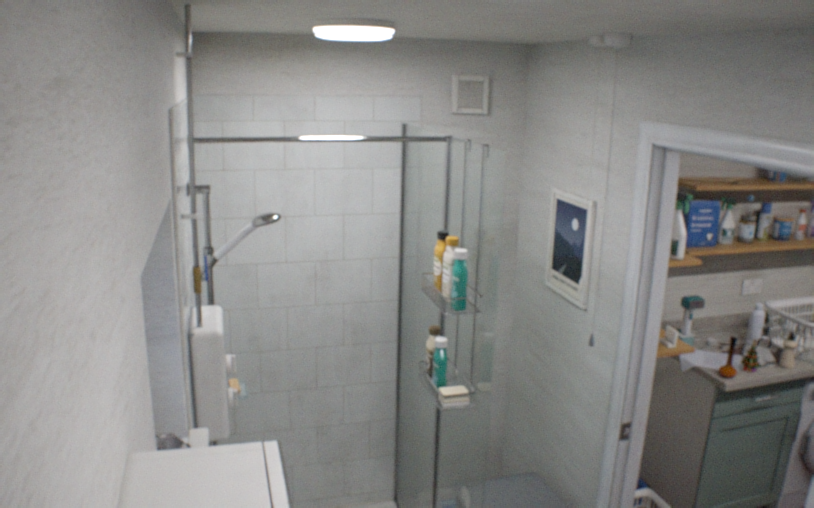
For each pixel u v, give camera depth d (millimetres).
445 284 2125
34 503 335
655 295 2212
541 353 2933
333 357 3010
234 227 2757
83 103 524
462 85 2952
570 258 2626
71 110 479
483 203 3045
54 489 377
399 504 3214
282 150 2739
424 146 2908
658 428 3382
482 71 2901
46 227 401
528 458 3087
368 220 2908
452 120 2915
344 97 2758
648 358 2267
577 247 2570
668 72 2006
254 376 2929
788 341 3032
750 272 3586
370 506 3212
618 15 1557
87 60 541
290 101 2702
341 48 2716
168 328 1487
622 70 2246
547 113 2795
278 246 2826
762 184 3197
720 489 3125
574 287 2603
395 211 2932
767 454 3165
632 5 1346
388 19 1928
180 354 1511
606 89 2350
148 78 1027
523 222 3067
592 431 2523
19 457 318
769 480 3220
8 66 328
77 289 483
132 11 833
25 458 328
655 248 2177
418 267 3030
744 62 1690
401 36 2707
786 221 3353
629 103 2218
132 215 807
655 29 1866
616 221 2329
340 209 2863
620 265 2315
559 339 2768
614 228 2343
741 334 3488
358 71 2757
